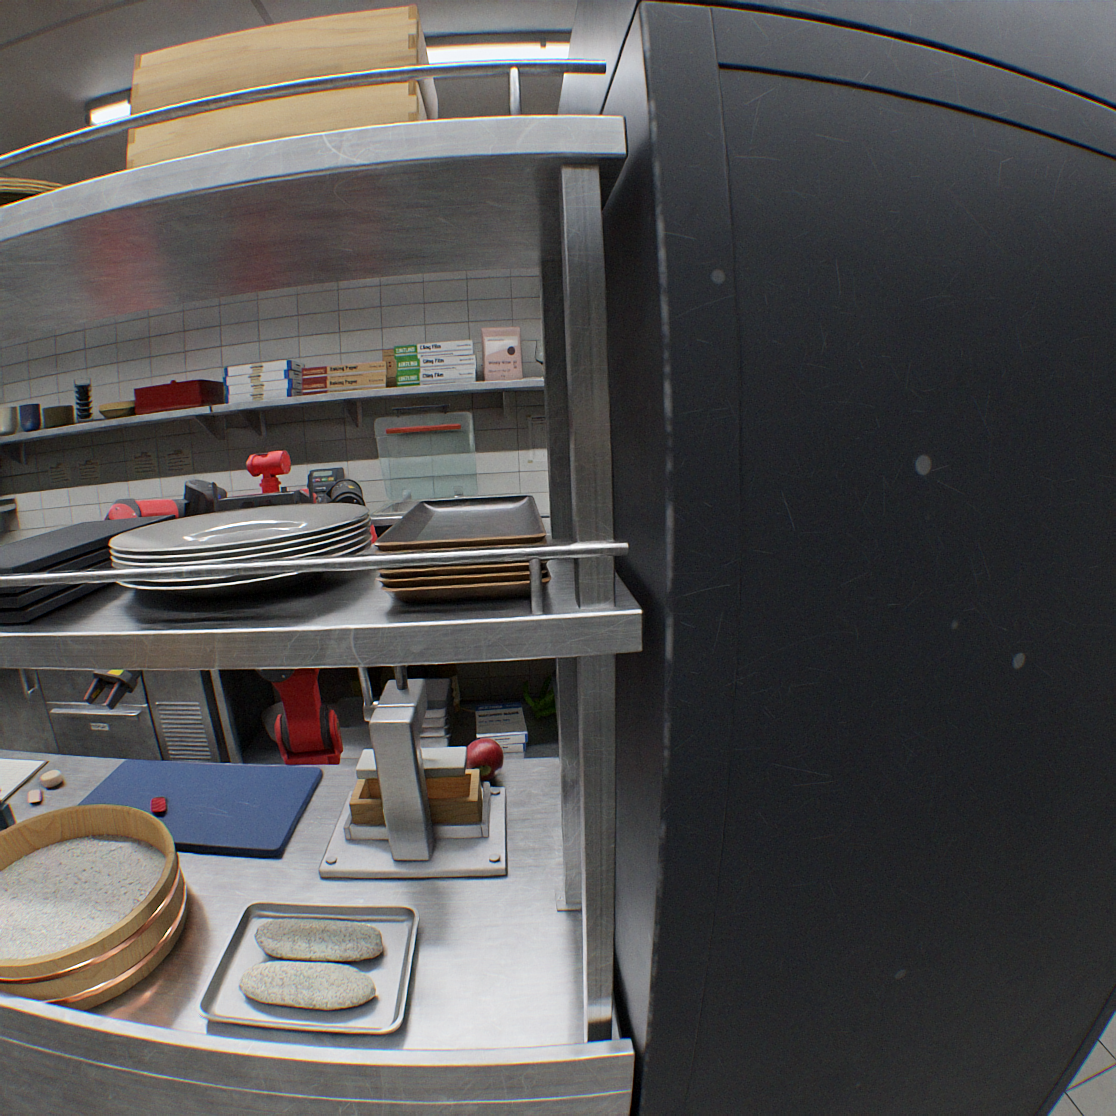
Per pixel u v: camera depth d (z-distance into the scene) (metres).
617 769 0.618
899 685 0.411
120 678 1.165
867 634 0.401
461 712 2.912
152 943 0.611
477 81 1.588
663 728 0.407
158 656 0.392
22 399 2.628
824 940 0.461
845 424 0.370
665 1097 0.496
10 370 2.590
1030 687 0.422
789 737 0.413
